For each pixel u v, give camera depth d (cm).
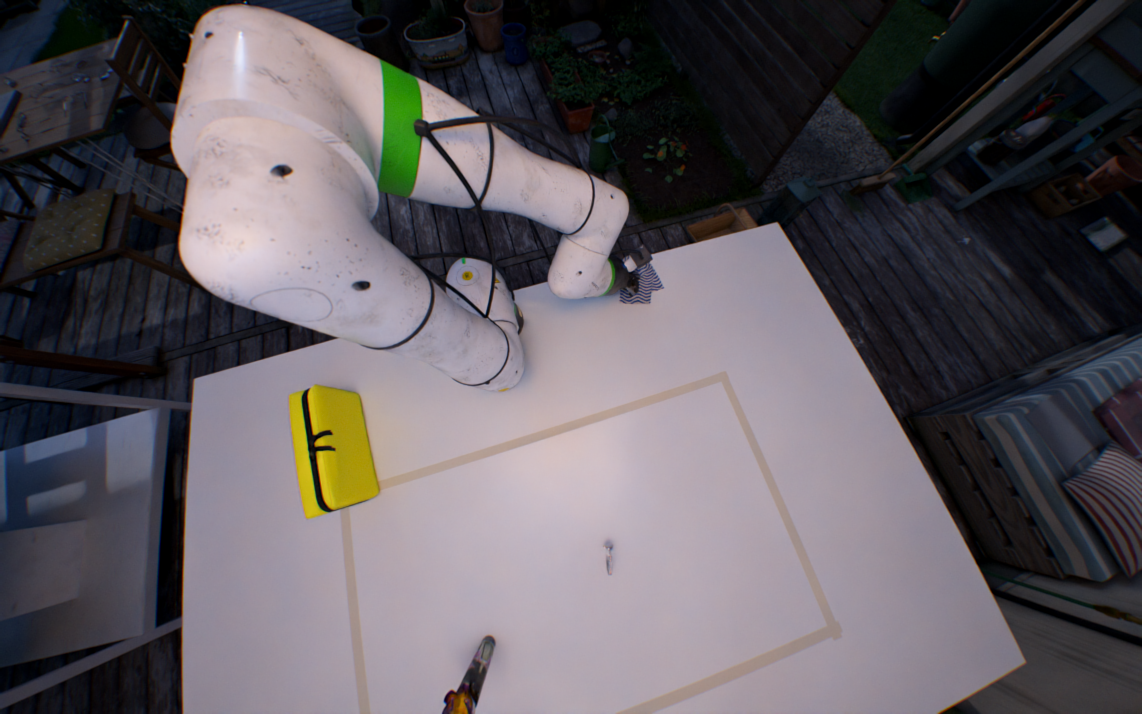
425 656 59.6
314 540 66.3
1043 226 196.5
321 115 19.9
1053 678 81.3
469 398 76.2
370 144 25.8
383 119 25.7
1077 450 112.0
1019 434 114.7
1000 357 166.8
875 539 65.5
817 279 183.1
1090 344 166.5
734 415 74.4
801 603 62.0
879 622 60.5
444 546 66.0
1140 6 114.8
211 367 167.9
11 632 107.8
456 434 73.5
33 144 125.1
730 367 78.3
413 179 30.4
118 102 179.8
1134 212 201.8
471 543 66.1
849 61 131.0
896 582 62.8
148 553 119.6
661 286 85.6
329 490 56.1
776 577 63.6
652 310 83.4
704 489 69.3
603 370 78.2
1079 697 74.2
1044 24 137.1
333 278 19.2
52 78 140.9
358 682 58.1
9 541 100.2
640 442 72.6
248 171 16.3
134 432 133.9
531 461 71.5
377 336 25.9
